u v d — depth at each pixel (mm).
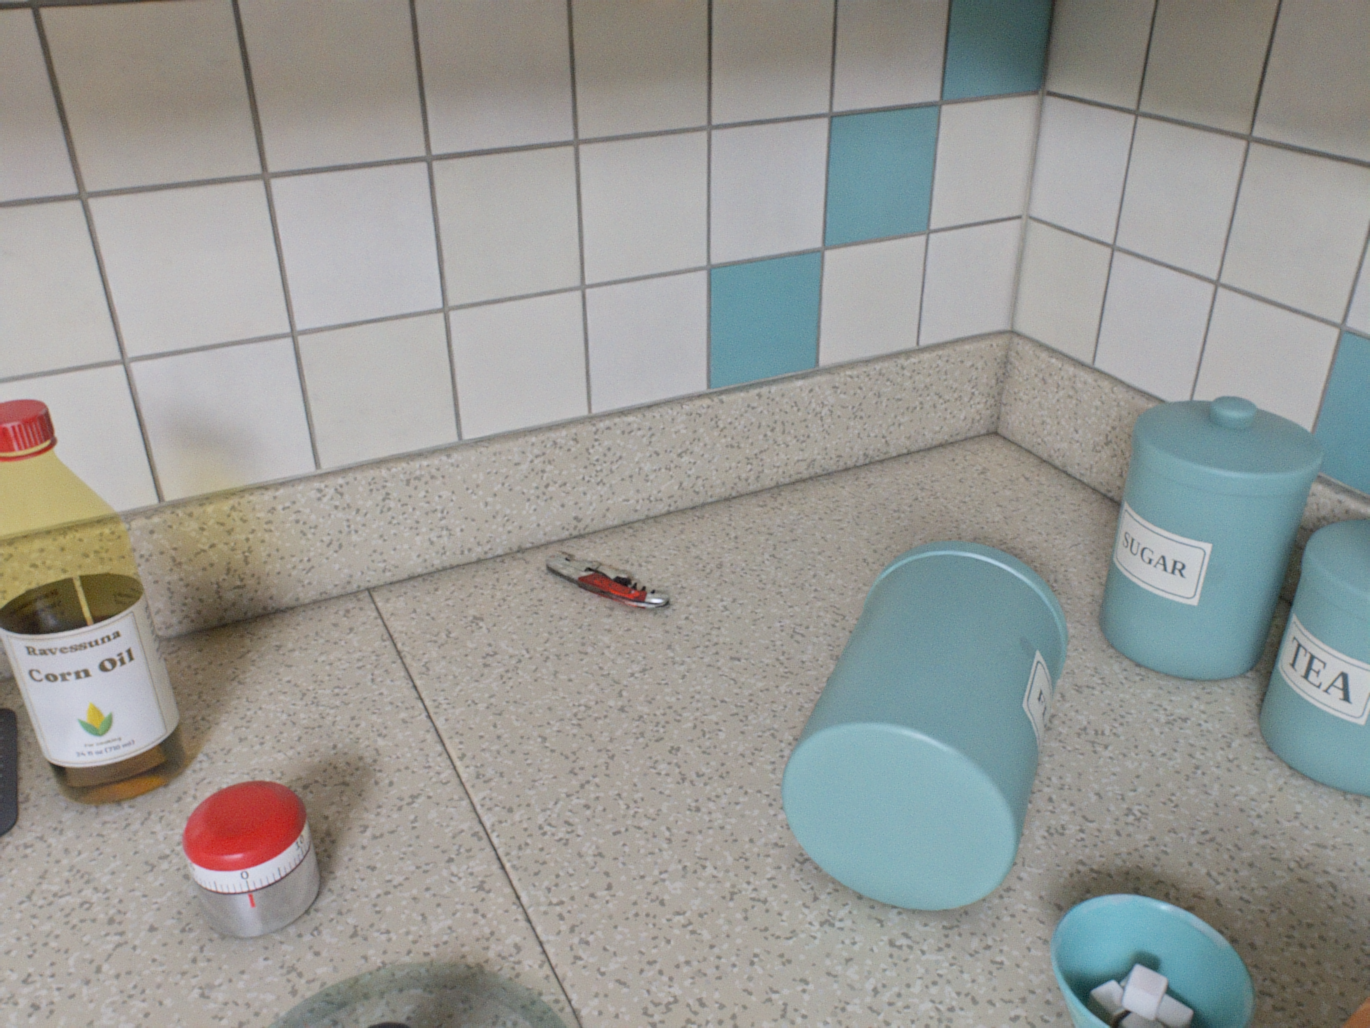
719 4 845
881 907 632
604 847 672
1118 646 830
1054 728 761
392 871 657
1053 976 593
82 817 695
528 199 844
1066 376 1042
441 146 799
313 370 827
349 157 775
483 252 846
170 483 816
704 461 1001
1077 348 1042
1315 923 621
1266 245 849
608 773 726
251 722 770
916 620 653
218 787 717
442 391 879
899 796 591
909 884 617
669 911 631
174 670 820
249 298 786
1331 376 826
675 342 953
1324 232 806
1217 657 792
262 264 780
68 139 701
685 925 622
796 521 999
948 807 582
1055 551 954
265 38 722
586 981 592
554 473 938
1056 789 711
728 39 860
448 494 903
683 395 987
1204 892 640
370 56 754
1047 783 716
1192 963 566
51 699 659
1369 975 592
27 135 688
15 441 598
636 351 940
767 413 1009
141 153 719
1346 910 629
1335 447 835
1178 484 749
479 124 805
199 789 715
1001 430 1139
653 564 940
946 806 583
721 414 987
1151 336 963
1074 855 664
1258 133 834
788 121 913
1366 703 675
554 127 829
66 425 768
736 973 595
